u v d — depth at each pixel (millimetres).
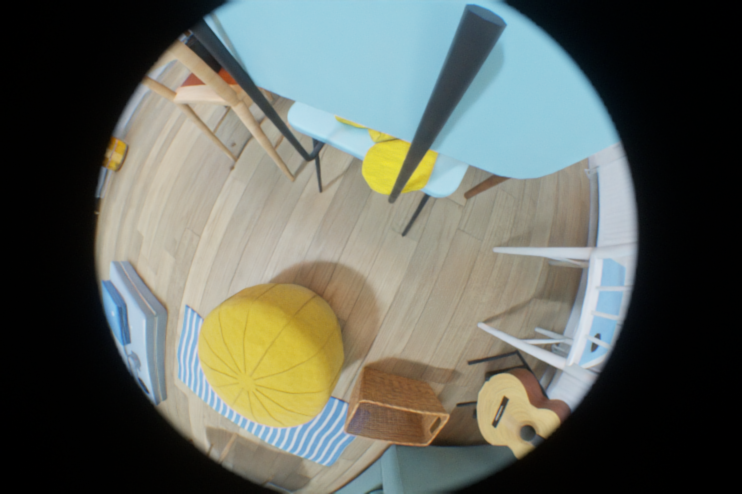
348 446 637
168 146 793
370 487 364
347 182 763
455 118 90
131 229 740
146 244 732
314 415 373
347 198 756
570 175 782
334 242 738
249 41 76
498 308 712
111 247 725
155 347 591
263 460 600
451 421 652
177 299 706
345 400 670
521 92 56
